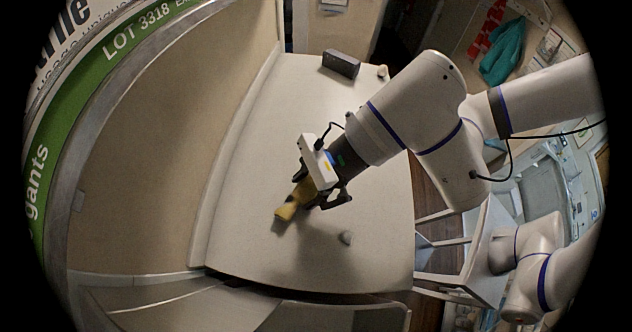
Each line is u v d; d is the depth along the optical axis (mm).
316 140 248
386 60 2391
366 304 283
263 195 384
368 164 280
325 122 495
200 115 282
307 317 460
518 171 1208
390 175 428
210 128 325
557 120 74
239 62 383
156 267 164
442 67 163
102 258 69
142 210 156
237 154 429
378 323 330
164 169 204
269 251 327
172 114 206
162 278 166
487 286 283
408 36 2525
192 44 202
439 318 809
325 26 1291
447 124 183
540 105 97
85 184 65
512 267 232
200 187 311
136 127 140
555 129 322
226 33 285
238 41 345
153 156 178
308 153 251
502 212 411
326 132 229
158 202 191
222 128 376
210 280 277
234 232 338
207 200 317
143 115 148
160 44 50
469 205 194
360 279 308
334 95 554
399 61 2441
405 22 2565
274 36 583
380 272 315
